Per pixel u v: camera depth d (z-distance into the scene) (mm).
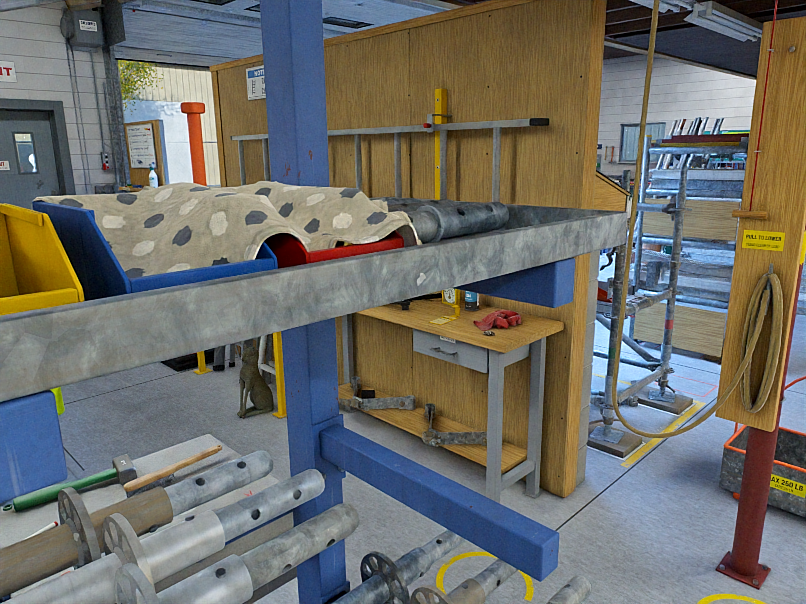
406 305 2769
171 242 455
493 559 2349
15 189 6175
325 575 1073
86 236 384
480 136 2709
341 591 1101
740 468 2688
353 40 3186
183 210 471
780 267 1926
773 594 2144
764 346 2001
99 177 6580
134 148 6277
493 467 2499
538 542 706
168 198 495
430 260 478
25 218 384
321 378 991
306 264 403
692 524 2549
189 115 706
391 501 2750
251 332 371
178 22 6620
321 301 406
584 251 652
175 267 441
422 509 842
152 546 637
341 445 959
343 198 528
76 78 6075
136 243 467
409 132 3018
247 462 819
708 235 4306
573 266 641
